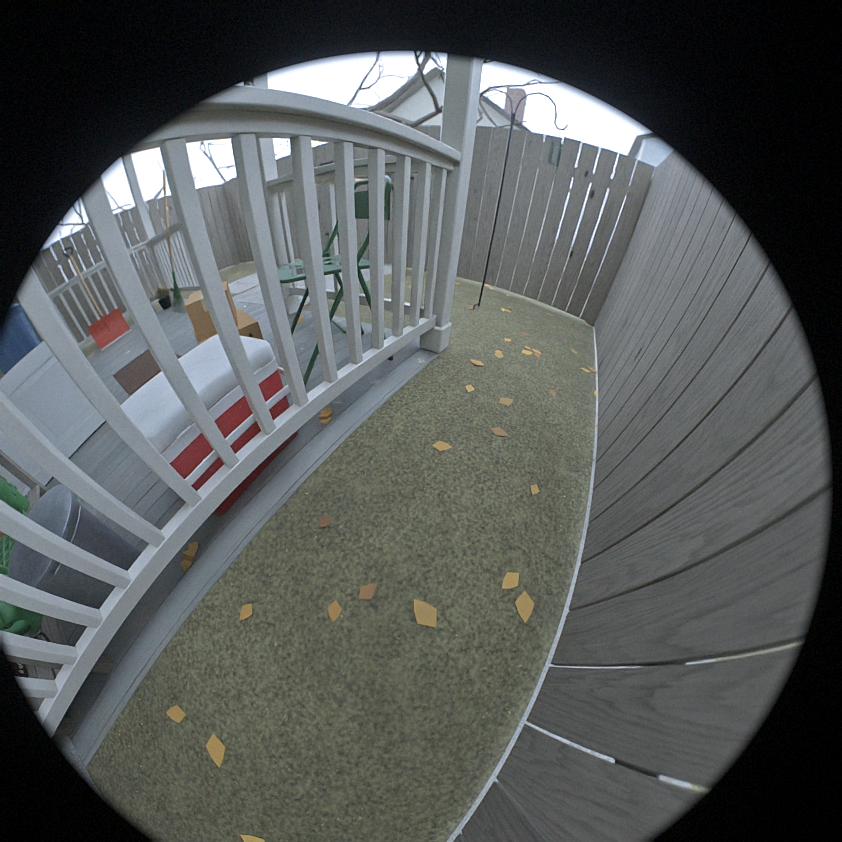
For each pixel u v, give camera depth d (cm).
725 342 25.8
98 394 23.1
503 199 140.9
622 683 26.2
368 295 87.4
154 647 46.5
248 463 59.6
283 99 13.8
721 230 21.2
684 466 34.4
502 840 19.6
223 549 64.5
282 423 64.3
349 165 33.4
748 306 18.4
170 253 147.3
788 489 11.7
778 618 8.8
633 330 81.7
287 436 68.1
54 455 19.3
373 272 63.8
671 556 30.2
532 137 88.0
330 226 96.2
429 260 83.3
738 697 9.0
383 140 32.8
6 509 13.5
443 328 113.3
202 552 63.5
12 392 40.5
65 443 75.5
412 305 91.4
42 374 52.7
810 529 7.9
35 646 17.2
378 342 83.7
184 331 156.3
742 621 13.1
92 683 35.2
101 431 91.8
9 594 13.3
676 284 46.8
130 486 73.9
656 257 64.1
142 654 44.6
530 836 17.1
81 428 82.2
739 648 11.9
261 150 64.8
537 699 43.8
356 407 98.0
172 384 34.3
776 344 13.5
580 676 36.5
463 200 67.1
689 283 39.1
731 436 23.2
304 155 25.7
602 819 12.1
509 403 103.6
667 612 25.7
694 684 15.0
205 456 56.3
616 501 58.2
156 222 177.0
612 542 51.4
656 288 62.5
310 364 96.1
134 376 120.4
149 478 76.4
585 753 22.8
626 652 29.5
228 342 40.0
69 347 16.4
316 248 43.1
